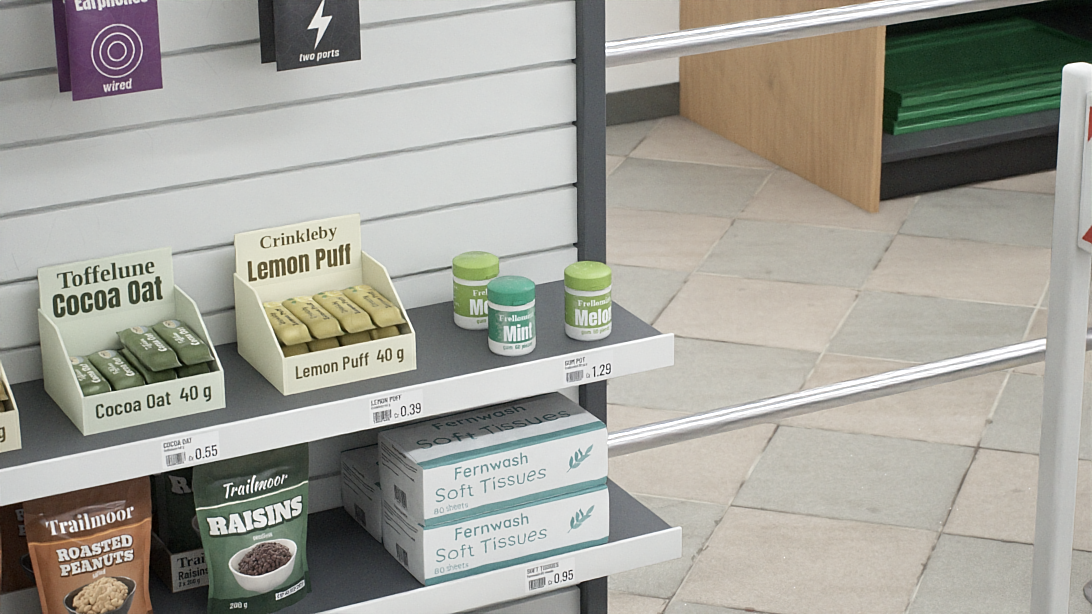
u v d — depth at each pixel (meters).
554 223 3.093
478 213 3.041
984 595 3.846
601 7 3.008
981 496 4.159
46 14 2.728
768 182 5.630
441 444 2.890
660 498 4.166
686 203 5.507
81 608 2.720
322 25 2.748
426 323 2.993
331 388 2.818
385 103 2.941
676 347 4.759
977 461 4.283
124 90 2.678
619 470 4.266
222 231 2.899
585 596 3.270
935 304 4.945
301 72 2.882
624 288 5.043
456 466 2.853
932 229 5.339
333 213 2.955
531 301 2.884
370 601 2.838
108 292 2.818
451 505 2.866
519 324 2.883
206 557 2.791
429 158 2.989
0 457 2.660
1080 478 4.218
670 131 5.978
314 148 2.918
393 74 2.934
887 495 4.167
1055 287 2.915
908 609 3.812
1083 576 3.899
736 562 3.954
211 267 2.907
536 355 2.899
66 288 2.795
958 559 3.955
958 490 4.186
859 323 4.859
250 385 2.828
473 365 2.874
